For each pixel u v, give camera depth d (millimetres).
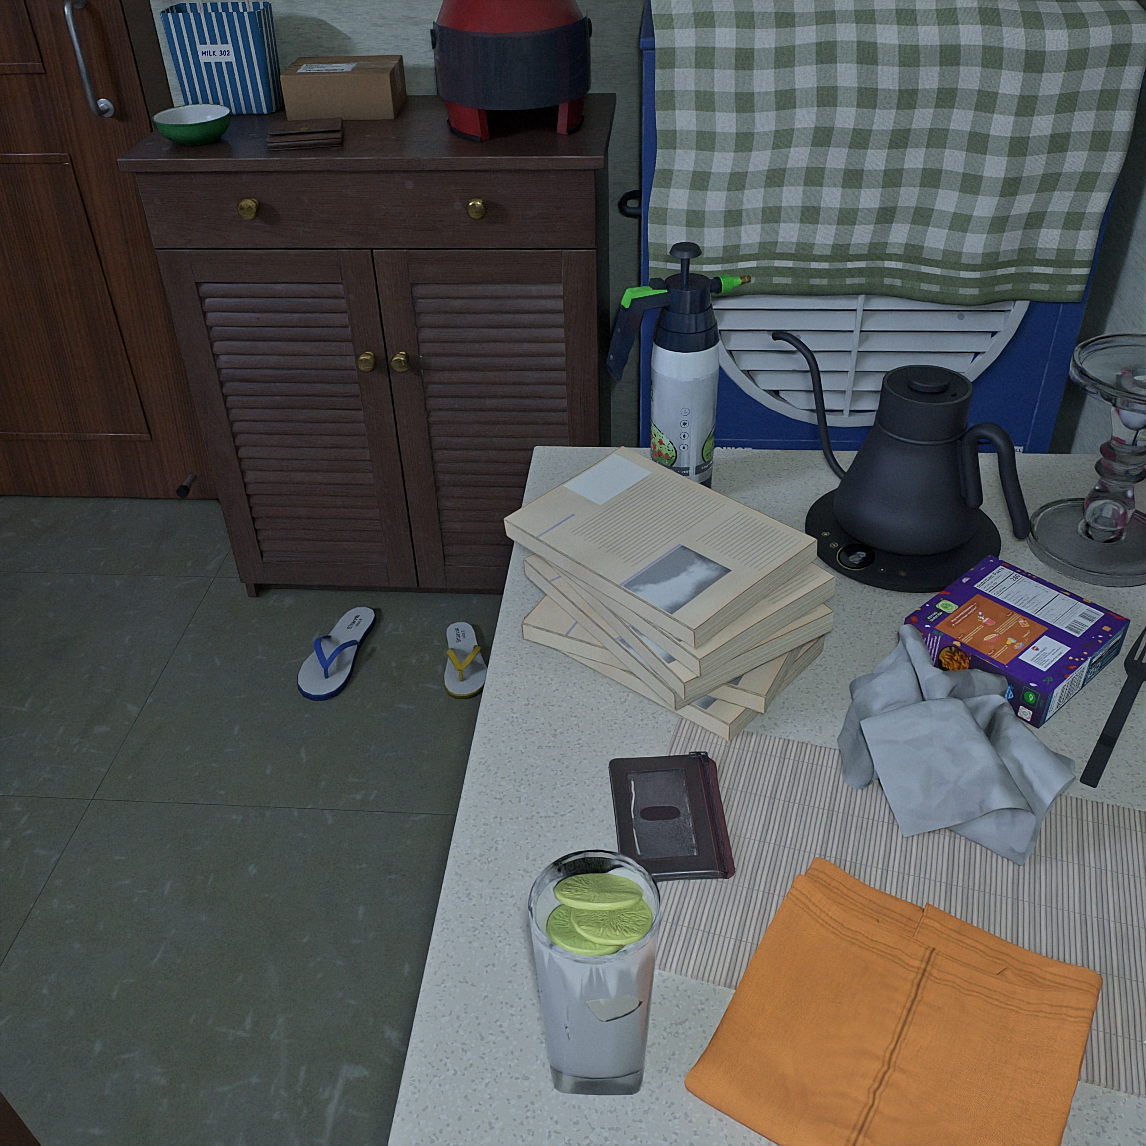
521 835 812
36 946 1635
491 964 728
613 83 1964
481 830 817
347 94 1839
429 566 2175
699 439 1099
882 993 689
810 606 865
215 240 1812
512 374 1922
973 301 1554
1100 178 1456
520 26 1630
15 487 2596
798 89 1423
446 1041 686
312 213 1772
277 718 2000
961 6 1379
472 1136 639
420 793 1848
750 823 810
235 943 1628
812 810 818
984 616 935
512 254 1786
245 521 2146
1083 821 802
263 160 1713
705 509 919
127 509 2564
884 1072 651
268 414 2007
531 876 783
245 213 1748
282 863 1742
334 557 2188
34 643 2189
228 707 2027
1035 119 1415
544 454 1239
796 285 1578
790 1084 646
